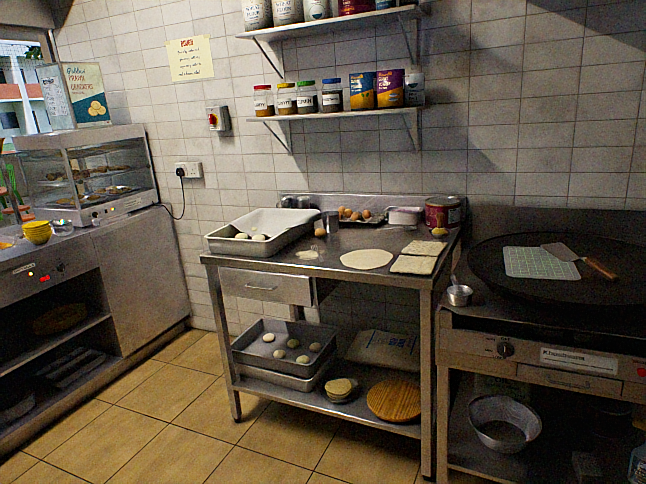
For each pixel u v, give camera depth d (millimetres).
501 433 1675
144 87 2571
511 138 1817
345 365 2122
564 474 1486
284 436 2016
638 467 1397
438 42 1819
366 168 2136
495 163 1875
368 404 1798
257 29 1920
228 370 2019
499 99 1790
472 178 1936
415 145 1991
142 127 2623
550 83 1696
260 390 1992
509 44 1713
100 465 1939
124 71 2598
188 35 2328
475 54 1775
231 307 2847
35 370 2406
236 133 2397
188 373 2553
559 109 1711
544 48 1668
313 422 2088
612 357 1197
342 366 2116
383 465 1816
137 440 2068
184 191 2699
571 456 1553
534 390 1896
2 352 2119
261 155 2373
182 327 3036
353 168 2165
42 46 2826
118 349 2528
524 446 1564
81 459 1982
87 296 2491
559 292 1304
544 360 1282
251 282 1762
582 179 1754
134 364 2682
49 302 2500
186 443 2024
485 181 1916
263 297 1760
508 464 1543
